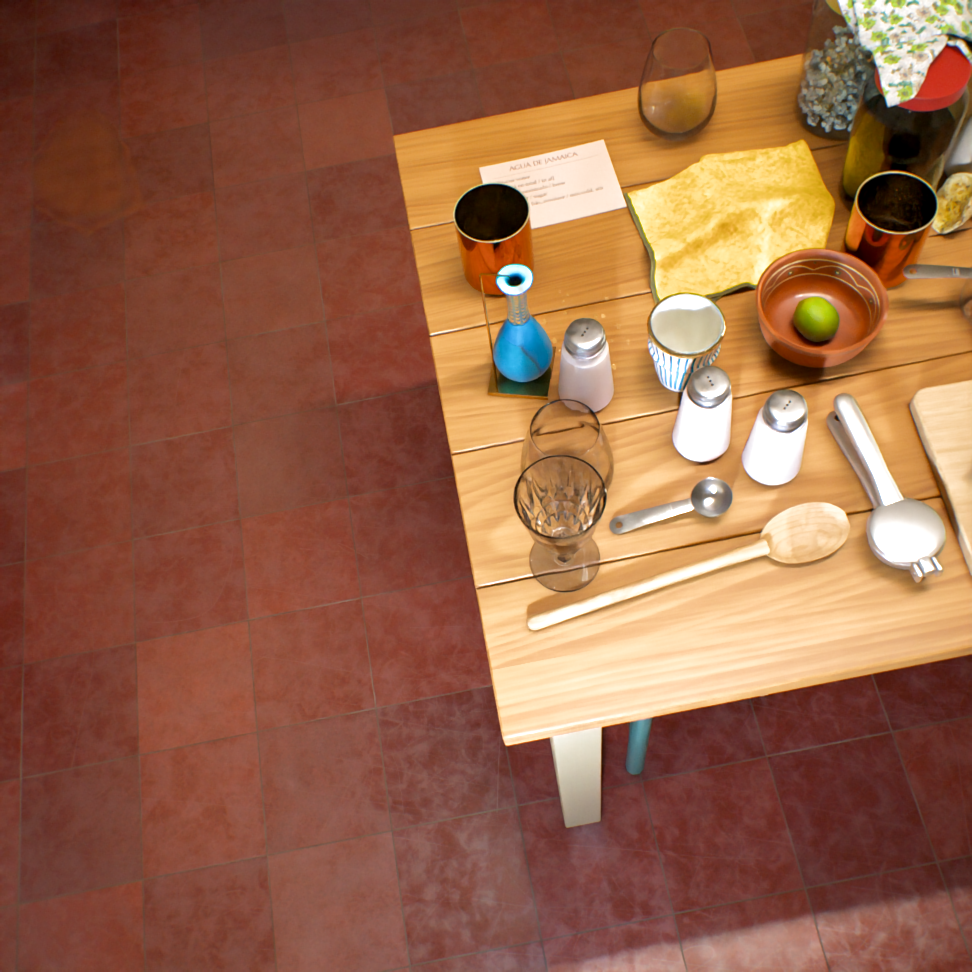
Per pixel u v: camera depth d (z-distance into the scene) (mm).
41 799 1802
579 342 1061
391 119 2404
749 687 1008
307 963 1653
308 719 1820
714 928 1623
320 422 2075
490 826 1717
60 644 1922
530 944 1636
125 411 2127
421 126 2387
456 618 1876
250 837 1744
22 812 1795
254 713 1834
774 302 1177
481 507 1115
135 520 2017
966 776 1685
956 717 1726
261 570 1949
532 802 1728
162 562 1974
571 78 2409
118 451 2088
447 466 2008
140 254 2299
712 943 1614
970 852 1636
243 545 1974
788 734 1738
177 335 2197
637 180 1285
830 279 1171
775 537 1063
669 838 1685
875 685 1759
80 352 2200
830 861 1649
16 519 2042
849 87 1250
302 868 1715
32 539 2020
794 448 1038
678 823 1693
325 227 2285
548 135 1329
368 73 2473
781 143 1290
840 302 1173
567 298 1220
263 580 1940
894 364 1145
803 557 1052
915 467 1091
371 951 1652
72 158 2439
